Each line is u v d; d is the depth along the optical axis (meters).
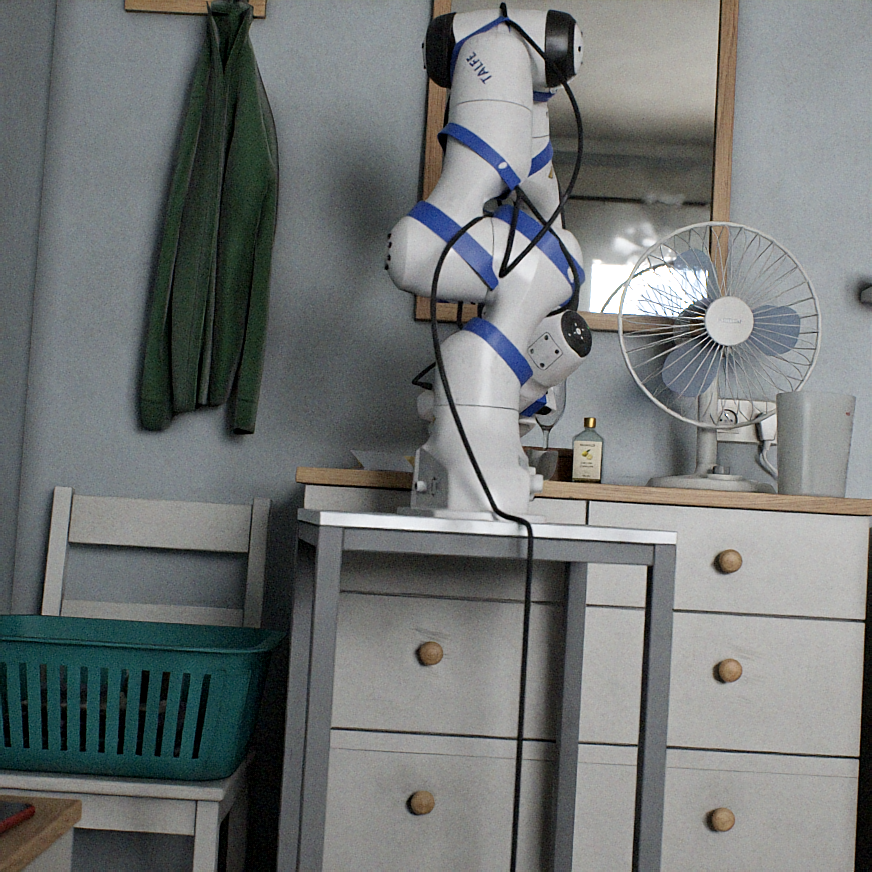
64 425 2.565
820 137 2.592
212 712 2.048
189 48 2.604
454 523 1.588
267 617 2.545
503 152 1.780
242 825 2.395
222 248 2.456
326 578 1.563
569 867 1.979
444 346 1.785
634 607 2.092
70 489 2.480
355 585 2.074
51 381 2.570
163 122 2.596
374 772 2.059
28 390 2.569
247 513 2.479
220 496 2.558
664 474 2.558
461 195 1.768
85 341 2.574
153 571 2.550
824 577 2.074
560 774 1.983
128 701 2.048
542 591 2.073
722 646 2.068
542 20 1.883
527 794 2.057
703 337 2.572
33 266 2.562
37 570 2.551
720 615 2.071
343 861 2.052
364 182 2.589
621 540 1.617
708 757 2.060
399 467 2.154
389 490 2.082
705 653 2.068
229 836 2.394
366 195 2.588
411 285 1.779
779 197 2.586
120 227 2.585
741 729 2.062
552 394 2.209
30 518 2.556
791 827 2.054
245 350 2.445
